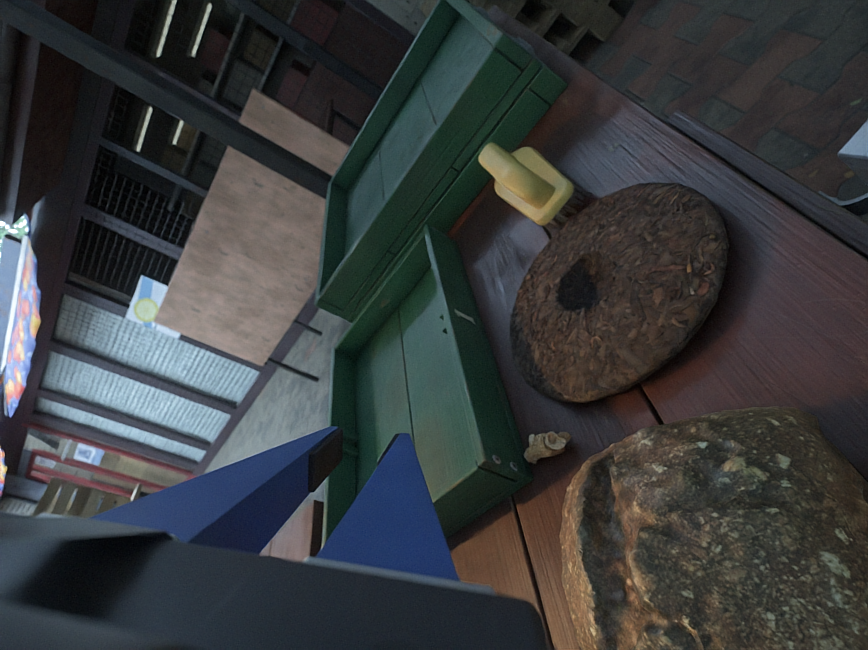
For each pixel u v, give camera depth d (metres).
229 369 5.050
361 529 0.091
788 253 0.303
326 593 0.051
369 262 0.785
